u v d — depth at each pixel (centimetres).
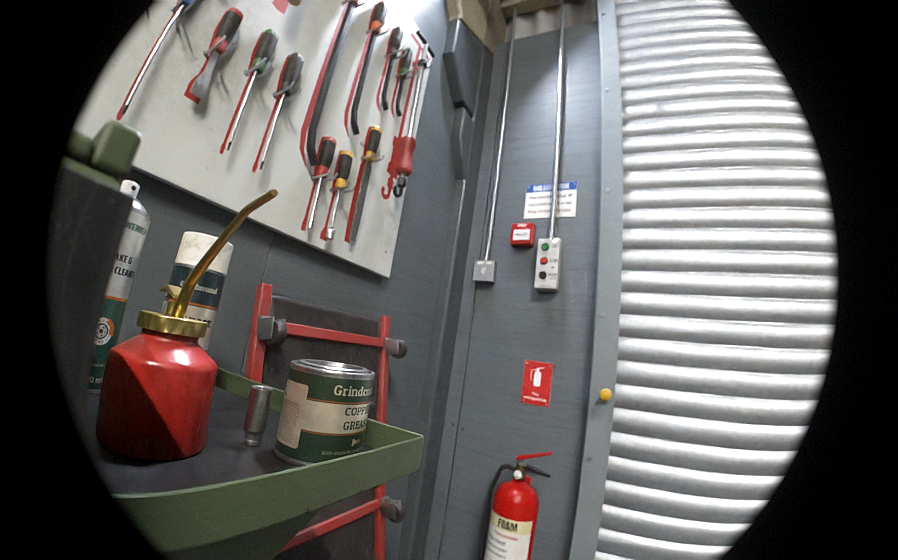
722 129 108.3
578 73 145.2
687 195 108.3
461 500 121.9
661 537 87.4
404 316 115.5
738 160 103.0
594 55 143.7
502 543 96.5
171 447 21.0
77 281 7.4
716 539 79.4
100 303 8.0
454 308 137.8
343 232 85.5
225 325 62.7
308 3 71.2
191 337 24.5
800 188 91.5
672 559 83.6
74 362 7.2
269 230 70.6
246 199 62.6
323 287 84.2
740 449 85.1
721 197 103.1
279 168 68.6
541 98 150.6
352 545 75.5
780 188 94.8
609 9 137.8
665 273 106.6
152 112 46.9
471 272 144.5
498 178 147.0
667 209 111.0
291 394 27.5
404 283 114.9
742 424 86.7
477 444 124.9
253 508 16.4
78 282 7.4
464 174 143.5
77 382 7.3
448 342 134.0
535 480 112.6
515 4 175.6
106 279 8.2
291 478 18.7
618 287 110.2
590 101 139.2
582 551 94.1
